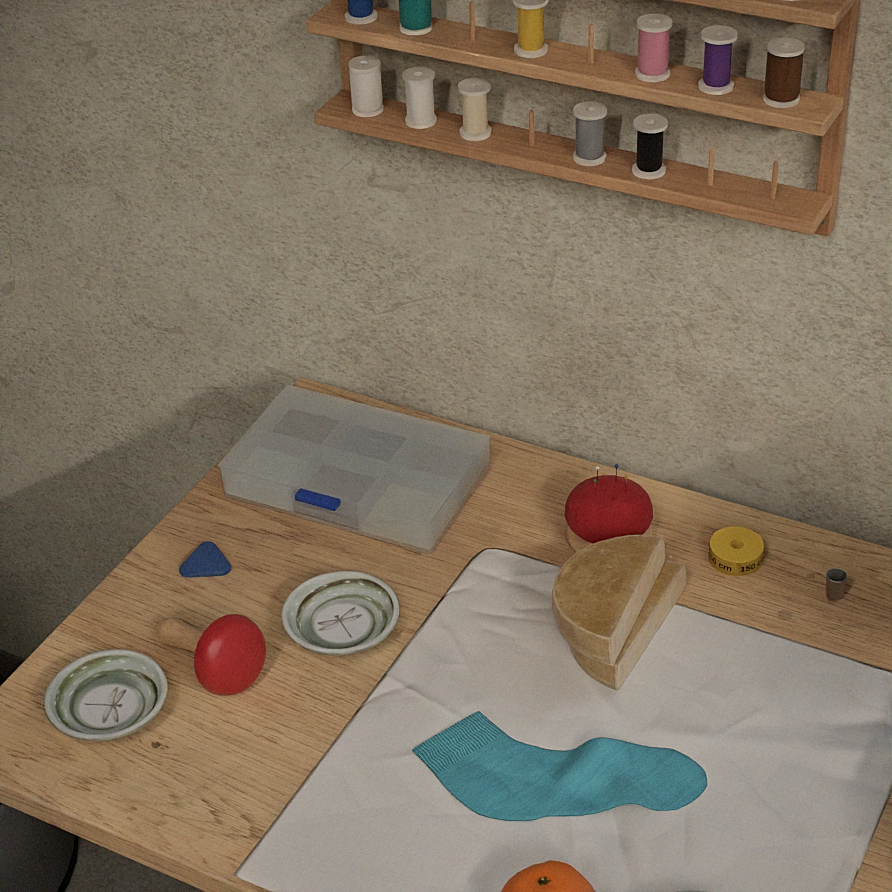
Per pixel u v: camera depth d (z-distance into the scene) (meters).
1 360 2.035
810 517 1.595
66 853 2.183
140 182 1.758
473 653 1.429
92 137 1.753
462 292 1.638
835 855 1.257
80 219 1.831
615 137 1.460
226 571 1.514
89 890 2.185
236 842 1.288
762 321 1.496
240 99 1.632
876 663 1.405
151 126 1.706
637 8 1.381
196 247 1.773
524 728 1.363
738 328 1.512
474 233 1.591
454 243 1.609
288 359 1.803
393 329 1.708
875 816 1.283
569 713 1.374
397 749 1.351
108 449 2.035
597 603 1.388
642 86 1.347
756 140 1.398
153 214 1.775
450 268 1.628
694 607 1.463
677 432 1.612
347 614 1.460
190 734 1.374
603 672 1.383
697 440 1.606
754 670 1.402
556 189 1.519
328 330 1.751
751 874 1.246
